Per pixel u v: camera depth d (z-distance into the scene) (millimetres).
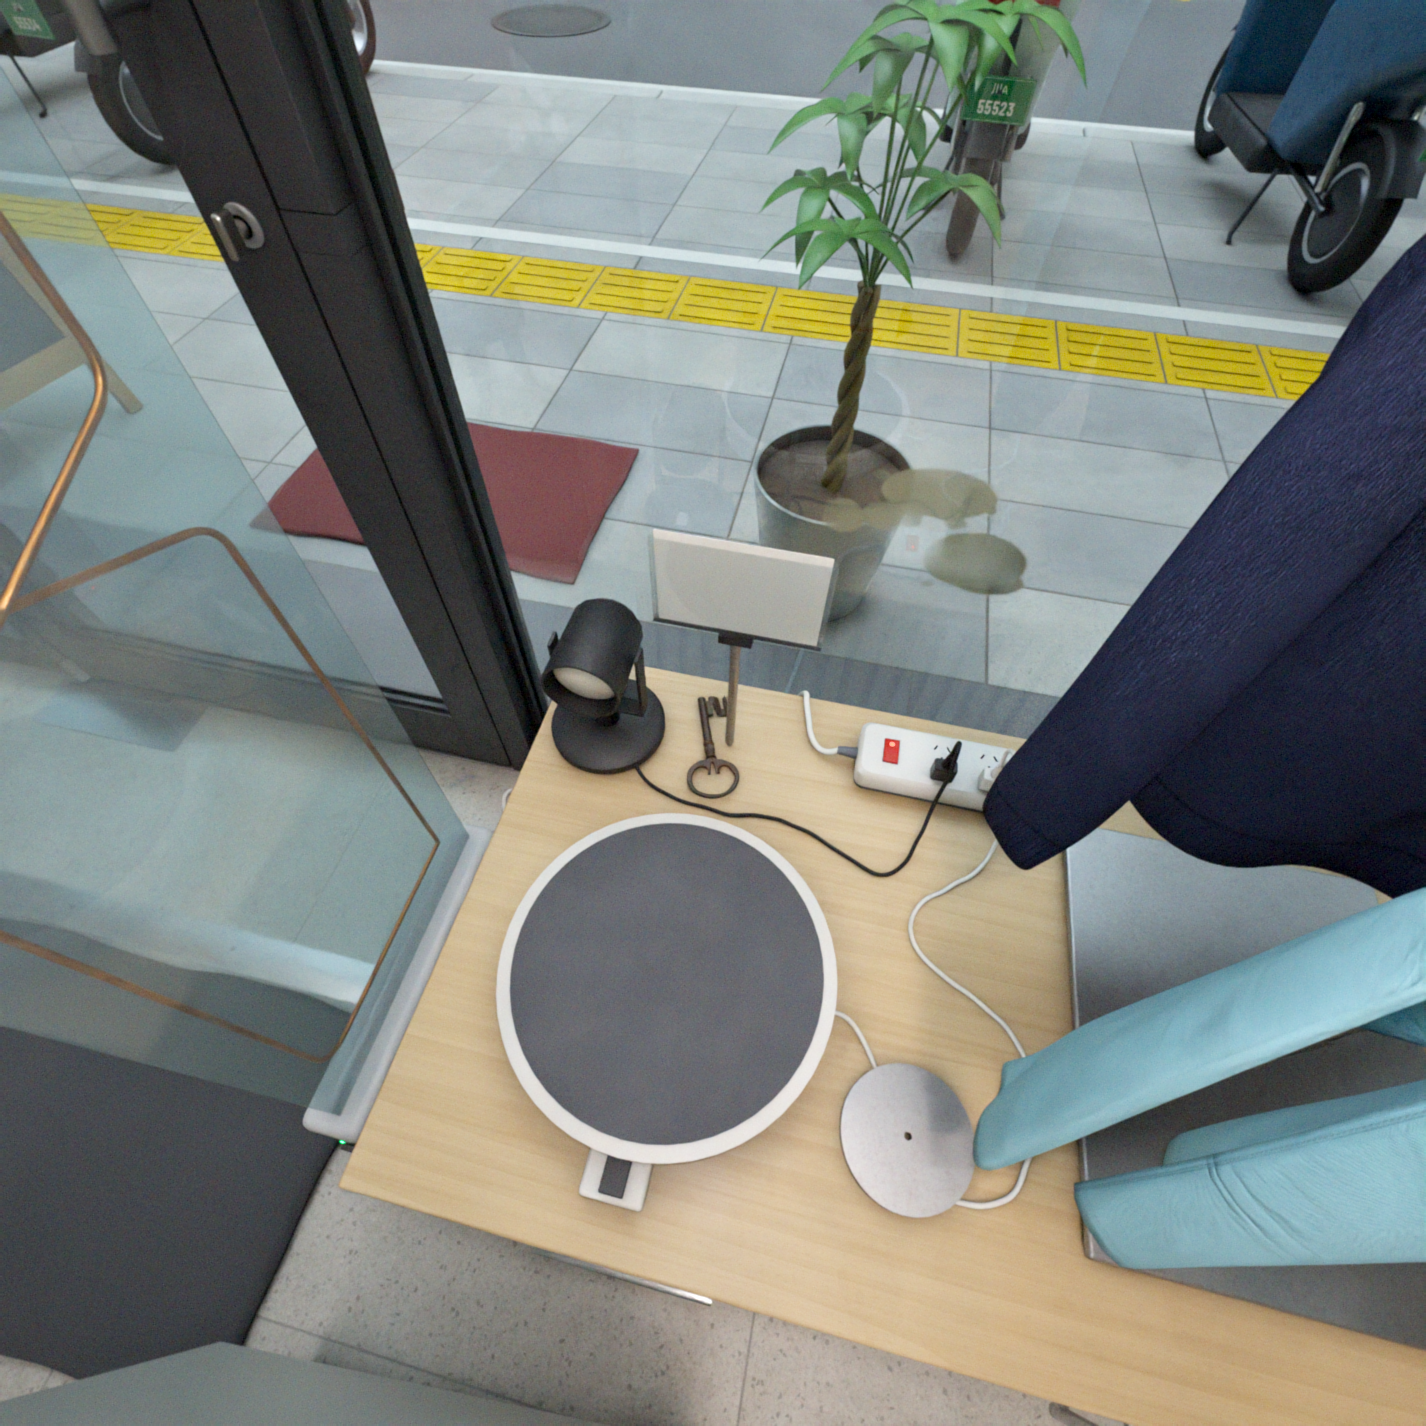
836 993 621
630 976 626
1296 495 316
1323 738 443
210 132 545
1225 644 378
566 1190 576
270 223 591
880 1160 579
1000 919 706
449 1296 888
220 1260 896
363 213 600
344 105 546
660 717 816
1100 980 660
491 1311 880
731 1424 825
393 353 678
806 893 672
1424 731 413
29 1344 850
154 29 499
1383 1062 623
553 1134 598
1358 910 700
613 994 617
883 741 785
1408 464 295
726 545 576
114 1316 865
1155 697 418
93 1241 910
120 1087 1009
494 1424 671
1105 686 432
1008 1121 438
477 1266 905
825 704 853
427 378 718
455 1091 616
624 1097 572
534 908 659
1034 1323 532
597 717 796
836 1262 551
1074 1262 553
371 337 656
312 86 529
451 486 824
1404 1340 518
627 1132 558
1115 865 725
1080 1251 557
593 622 693
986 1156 464
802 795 783
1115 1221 418
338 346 672
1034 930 700
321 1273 899
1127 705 431
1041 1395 510
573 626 696
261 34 487
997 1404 836
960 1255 555
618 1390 840
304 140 534
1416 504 309
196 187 581
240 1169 953
